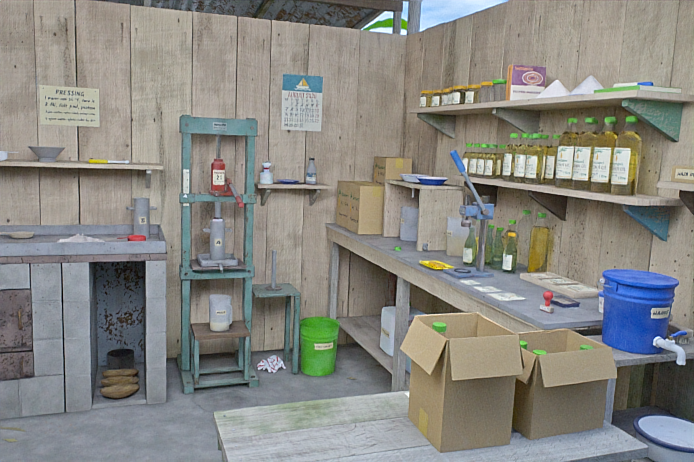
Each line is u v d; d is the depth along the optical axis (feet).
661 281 5.966
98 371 11.972
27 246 9.710
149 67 11.898
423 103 11.265
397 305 10.177
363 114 13.530
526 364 5.096
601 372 5.191
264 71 12.659
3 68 11.072
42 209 11.641
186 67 12.128
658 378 6.902
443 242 10.585
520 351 4.954
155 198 12.306
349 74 13.282
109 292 12.117
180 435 9.699
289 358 13.321
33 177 11.505
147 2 14.535
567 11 8.633
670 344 5.768
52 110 11.427
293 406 5.580
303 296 13.706
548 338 5.720
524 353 5.155
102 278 12.032
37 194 11.572
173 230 12.522
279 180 12.860
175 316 12.803
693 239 6.730
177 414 10.423
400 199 11.845
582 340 5.621
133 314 12.338
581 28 8.371
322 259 13.726
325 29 12.953
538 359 5.024
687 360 6.538
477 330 5.513
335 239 13.010
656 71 7.183
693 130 6.720
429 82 12.631
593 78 7.390
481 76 10.758
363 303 14.238
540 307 6.922
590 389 5.293
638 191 7.456
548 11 9.024
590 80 7.370
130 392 10.773
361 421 5.345
